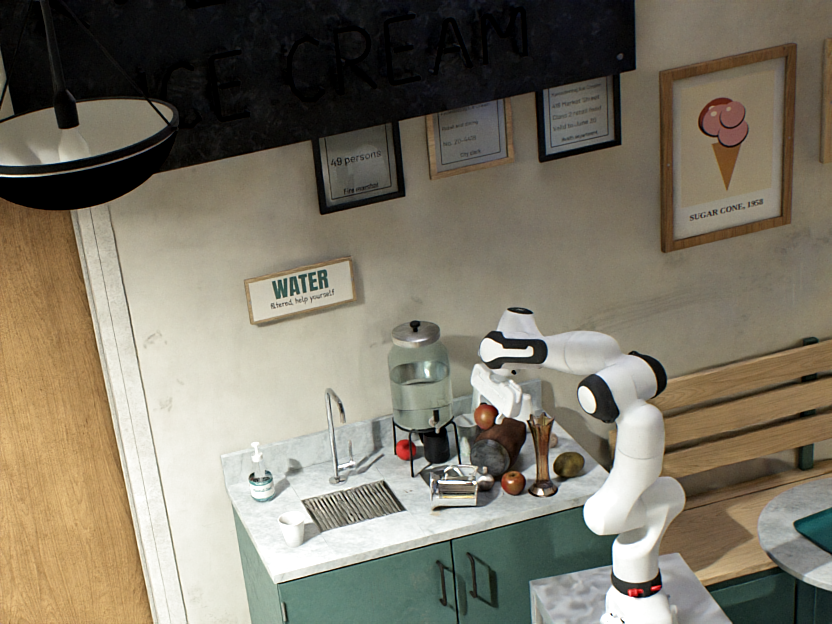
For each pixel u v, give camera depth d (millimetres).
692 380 4779
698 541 4794
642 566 3770
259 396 4531
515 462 4470
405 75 4159
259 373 4497
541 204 4467
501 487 4359
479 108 4268
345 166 4252
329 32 4059
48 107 3008
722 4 4323
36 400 4452
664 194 4519
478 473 4446
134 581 4798
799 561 4121
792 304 4821
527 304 4602
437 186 4367
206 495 4637
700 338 4798
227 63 4033
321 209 4283
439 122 4259
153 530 4640
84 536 4686
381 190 4308
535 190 4443
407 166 4319
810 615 4808
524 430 4450
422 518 4275
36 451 4524
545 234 4513
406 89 4177
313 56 4078
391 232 4397
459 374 4655
